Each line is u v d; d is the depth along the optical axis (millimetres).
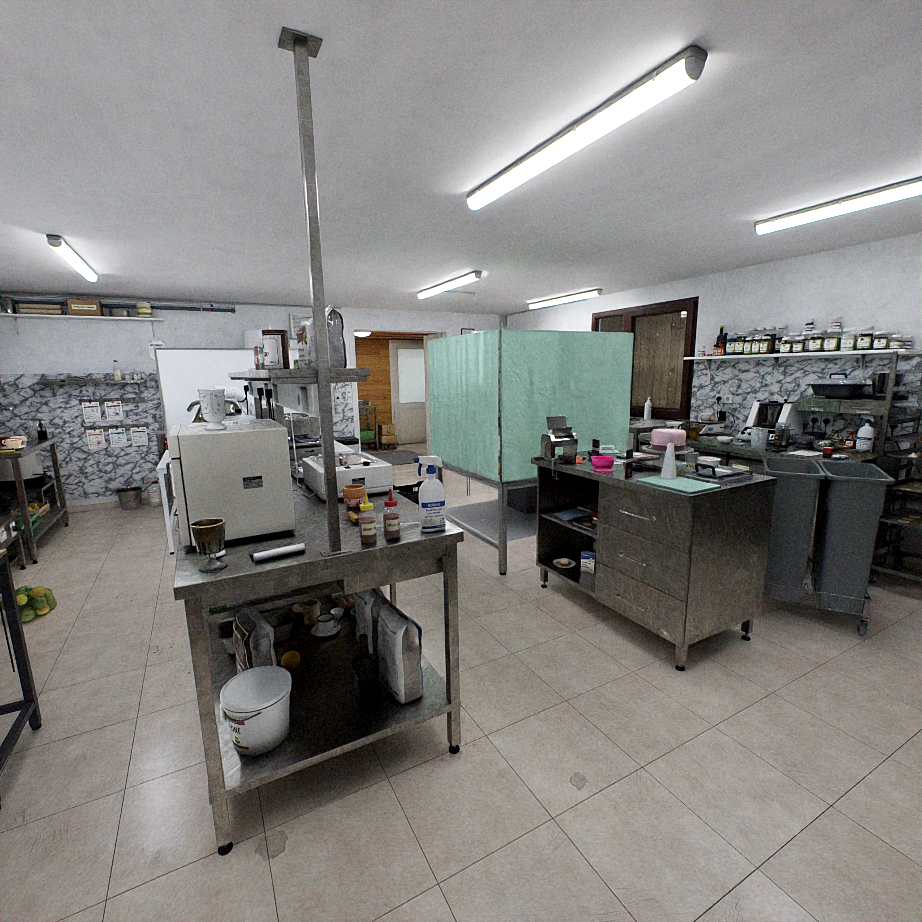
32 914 1325
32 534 3799
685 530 2171
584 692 2194
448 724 1848
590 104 1577
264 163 1973
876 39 1286
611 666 2382
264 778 1502
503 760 1819
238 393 4105
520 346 3182
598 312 5765
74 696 2228
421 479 6603
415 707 1795
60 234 2896
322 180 2158
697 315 4652
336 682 1948
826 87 1504
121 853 1490
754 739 1900
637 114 1513
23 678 1969
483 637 2661
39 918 1314
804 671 2316
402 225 2839
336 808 1631
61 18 1159
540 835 1523
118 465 5412
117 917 1313
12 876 1427
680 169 2107
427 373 7818
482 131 1742
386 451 9001
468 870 1421
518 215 2694
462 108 1587
